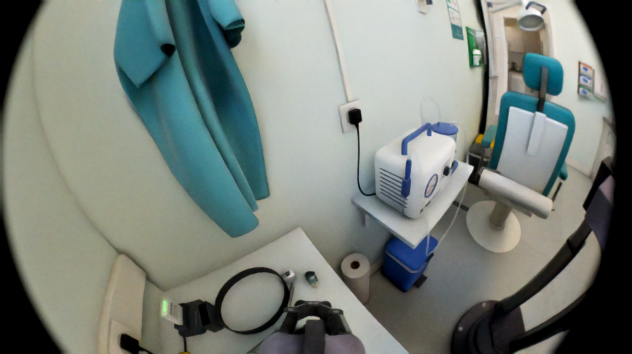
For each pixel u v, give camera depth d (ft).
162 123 0.820
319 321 0.355
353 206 2.207
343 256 2.552
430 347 1.628
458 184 1.731
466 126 3.915
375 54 1.612
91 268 0.542
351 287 2.396
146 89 0.771
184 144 0.782
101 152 0.750
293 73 1.308
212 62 0.965
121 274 0.764
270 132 1.385
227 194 0.932
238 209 0.982
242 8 0.944
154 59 0.594
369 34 1.497
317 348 0.263
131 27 0.473
